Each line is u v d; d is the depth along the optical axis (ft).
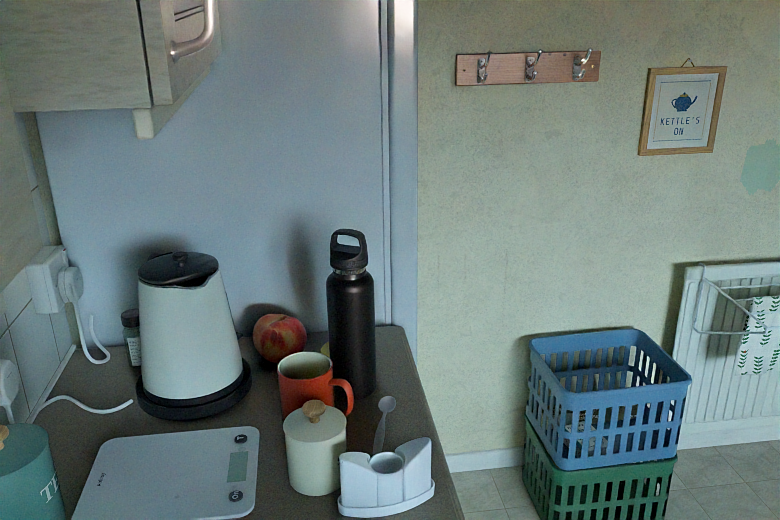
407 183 4.039
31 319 3.528
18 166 0.929
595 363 7.022
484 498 7.094
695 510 6.898
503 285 6.730
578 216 6.556
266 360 3.936
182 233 3.972
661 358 6.556
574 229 6.603
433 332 6.825
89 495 2.841
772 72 6.268
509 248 6.587
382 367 3.850
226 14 3.562
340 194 4.010
